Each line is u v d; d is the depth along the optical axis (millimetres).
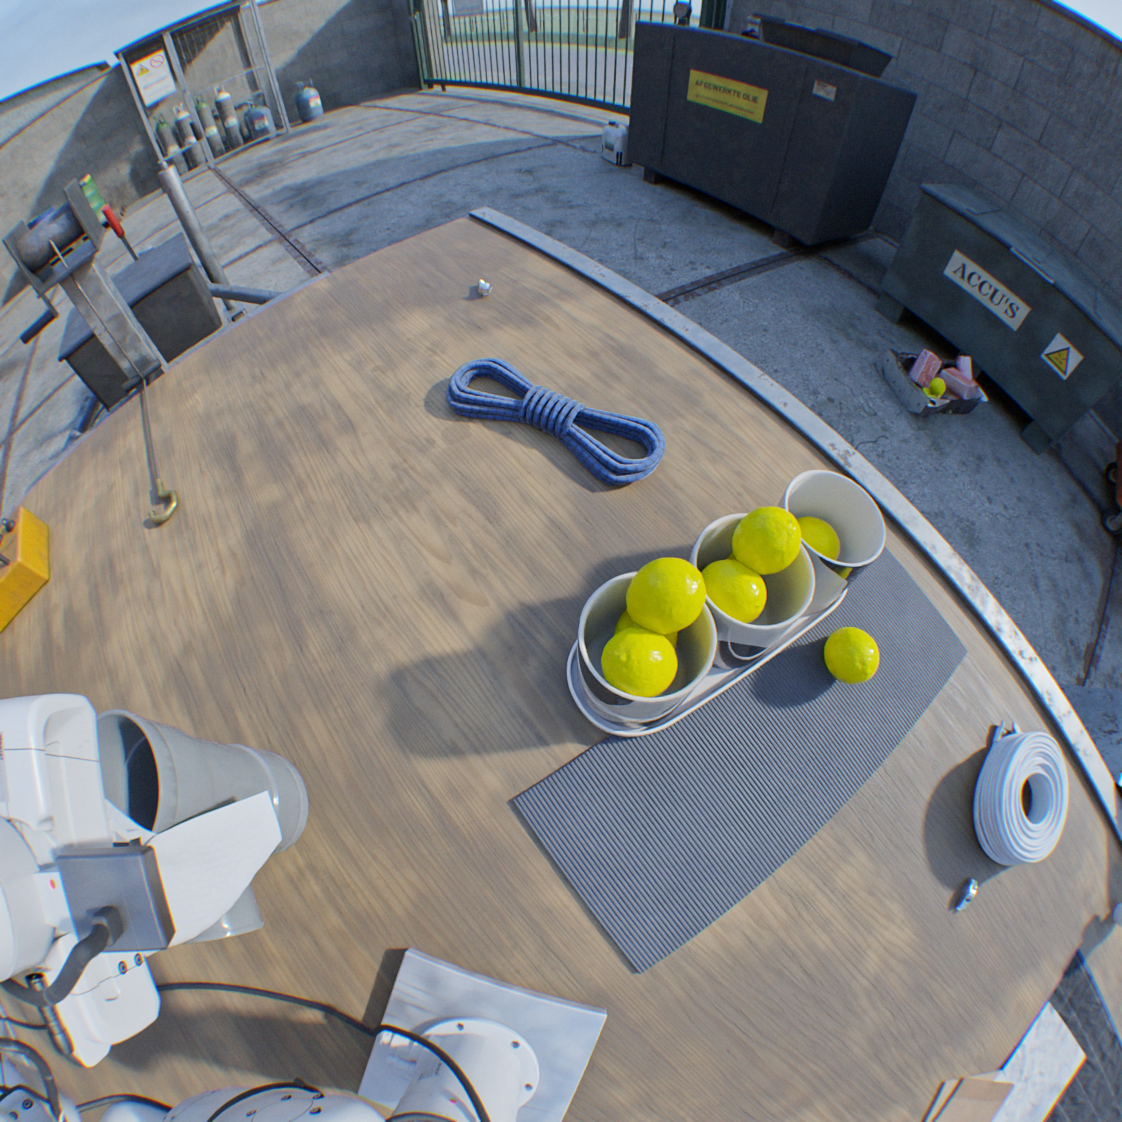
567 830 440
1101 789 384
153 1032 300
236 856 274
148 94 2117
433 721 491
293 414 685
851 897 395
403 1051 302
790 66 1084
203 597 554
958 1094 236
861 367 1473
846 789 443
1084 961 279
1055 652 1001
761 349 1486
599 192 2074
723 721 482
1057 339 994
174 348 931
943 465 1287
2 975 61
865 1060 301
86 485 656
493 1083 256
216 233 2241
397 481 620
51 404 1614
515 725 489
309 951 381
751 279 1693
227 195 2653
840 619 525
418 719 492
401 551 576
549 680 509
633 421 622
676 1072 324
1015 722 458
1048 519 1206
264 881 411
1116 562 1129
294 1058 319
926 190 1073
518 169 2266
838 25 1204
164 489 636
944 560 548
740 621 419
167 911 133
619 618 463
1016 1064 232
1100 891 324
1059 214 1080
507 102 3315
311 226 2062
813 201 1522
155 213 2874
